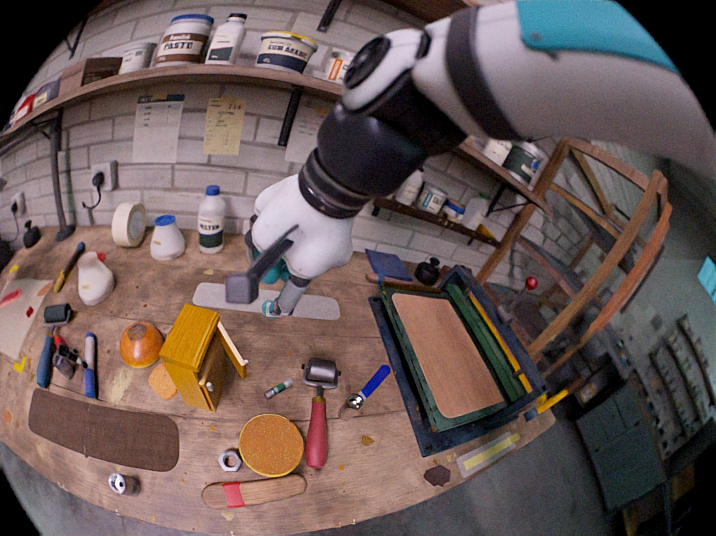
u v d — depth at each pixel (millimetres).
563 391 416
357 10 275
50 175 216
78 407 169
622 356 1550
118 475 134
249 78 275
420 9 249
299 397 375
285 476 263
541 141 592
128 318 326
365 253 798
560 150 588
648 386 1174
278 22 267
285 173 571
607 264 477
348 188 156
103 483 126
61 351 161
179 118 365
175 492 187
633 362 1449
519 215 816
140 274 403
